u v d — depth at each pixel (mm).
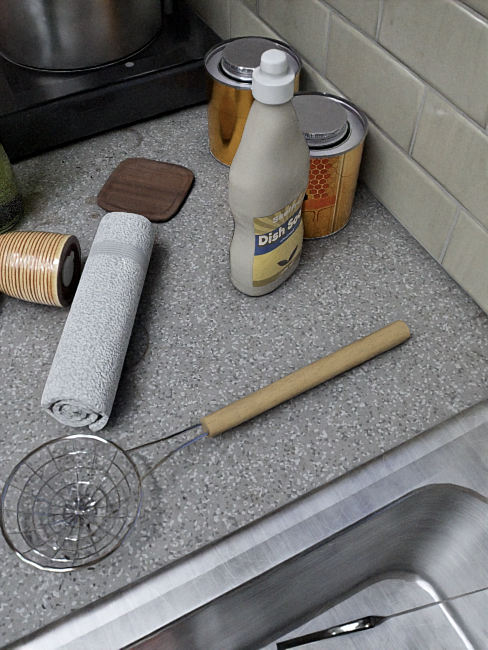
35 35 670
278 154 473
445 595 580
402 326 545
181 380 534
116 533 455
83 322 502
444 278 604
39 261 532
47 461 488
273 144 465
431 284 600
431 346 556
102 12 664
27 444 497
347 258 620
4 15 664
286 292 593
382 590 592
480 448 494
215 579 433
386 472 481
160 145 726
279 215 514
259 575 436
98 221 650
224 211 659
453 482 477
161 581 431
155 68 708
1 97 675
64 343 493
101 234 565
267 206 497
